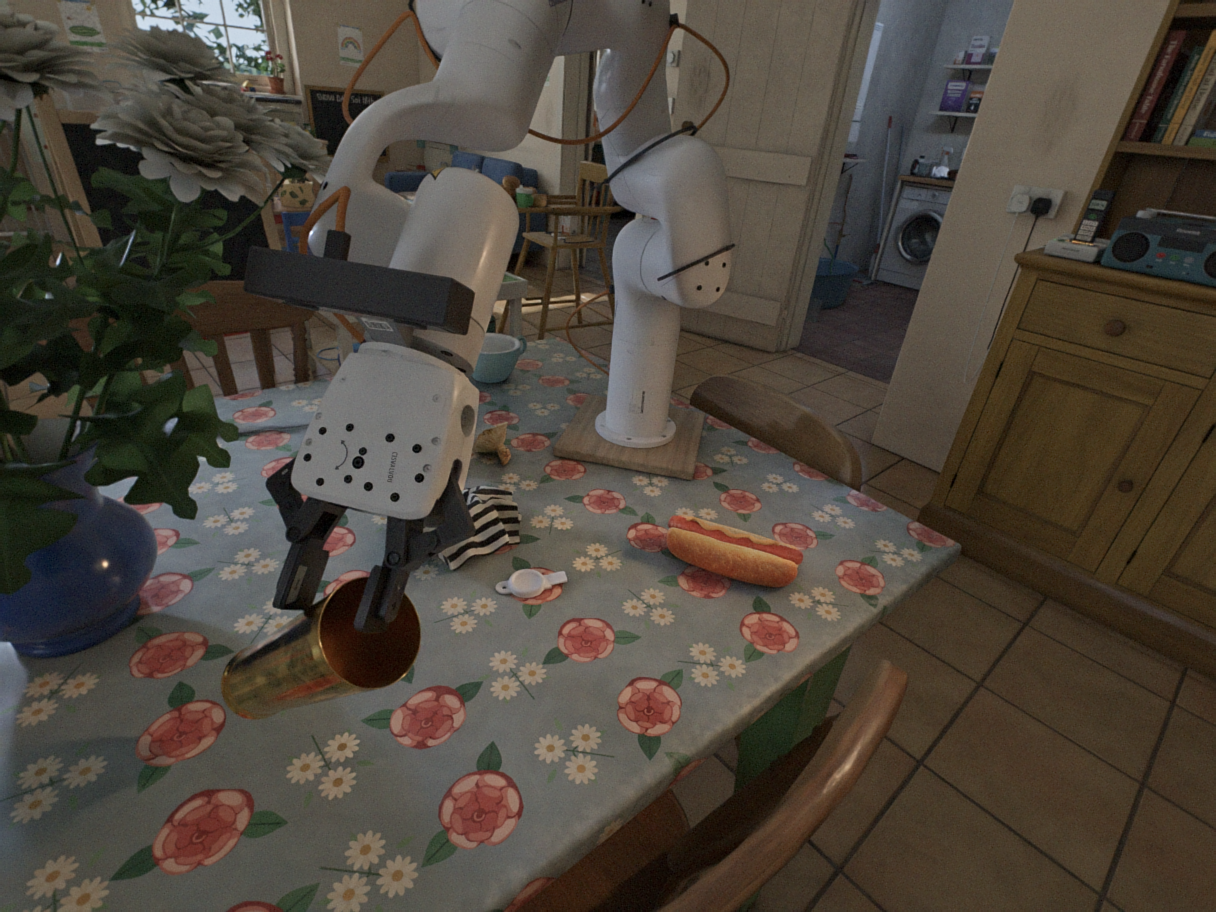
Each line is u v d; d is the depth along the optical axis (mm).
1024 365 1787
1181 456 1584
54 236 4724
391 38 5574
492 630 600
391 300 327
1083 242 1696
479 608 624
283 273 339
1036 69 1972
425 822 437
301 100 5011
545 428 980
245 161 358
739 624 634
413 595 633
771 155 3262
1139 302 1562
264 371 1230
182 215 424
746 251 3544
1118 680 1628
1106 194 1633
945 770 1356
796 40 3026
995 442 1901
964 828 1245
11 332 439
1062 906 1132
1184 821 1296
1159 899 1156
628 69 661
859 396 3216
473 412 416
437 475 380
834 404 3097
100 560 510
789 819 379
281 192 3901
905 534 800
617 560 708
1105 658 1695
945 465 2033
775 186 3331
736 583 689
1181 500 1609
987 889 1147
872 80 4957
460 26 505
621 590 664
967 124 5346
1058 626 1793
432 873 409
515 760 484
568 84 4472
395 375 395
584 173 3338
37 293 509
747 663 589
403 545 376
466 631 596
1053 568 1869
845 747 430
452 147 5617
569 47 640
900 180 5307
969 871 1173
